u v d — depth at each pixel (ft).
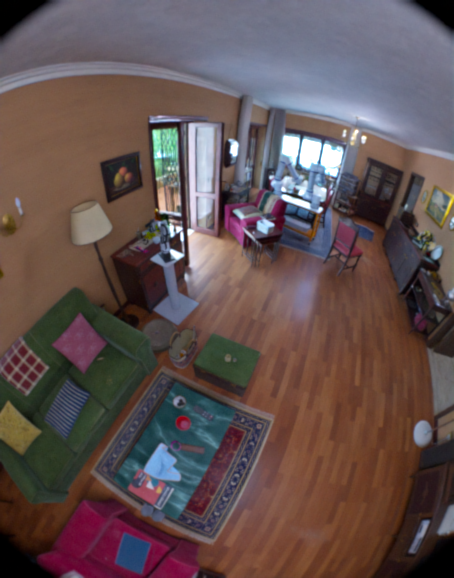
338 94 6.136
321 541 2.406
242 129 12.375
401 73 1.856
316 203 11.970
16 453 2.289
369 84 3.566
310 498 3.728
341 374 6.950
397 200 15.630
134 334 5.650
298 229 13.722
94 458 4.135
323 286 10.640
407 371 6.760
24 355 3.628
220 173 10.690
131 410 5.634
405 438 4.606
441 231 8.109
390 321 8.935
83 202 4.848
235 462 4.736
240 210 12.433
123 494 3.487
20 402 3.241
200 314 8.867
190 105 7.445
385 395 6.104
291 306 9.476
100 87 3.489
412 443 4.358
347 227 9.835
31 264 4.118
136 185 7.012
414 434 4.591
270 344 7.943
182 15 1.382
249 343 7.943
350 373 6.959
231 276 10.799
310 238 13.281
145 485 3.058
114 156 5.505
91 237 4.772
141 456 3.616
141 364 5.874
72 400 4.052
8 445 2.236
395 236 12.496
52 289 5.048
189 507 3.550
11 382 3.099
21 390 3.343
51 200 4.111
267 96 10.563
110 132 4.855
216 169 10.489
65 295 5.234
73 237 4.684
